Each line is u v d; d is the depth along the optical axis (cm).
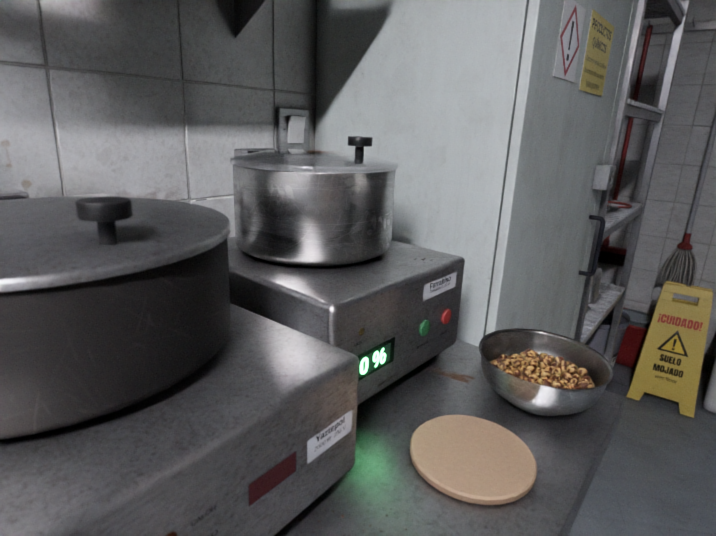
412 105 87.9
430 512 45.3
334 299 52.3
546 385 59.9
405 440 55.5
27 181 64.4
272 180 58.5
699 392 239.5
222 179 88.9
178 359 35.6
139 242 33.6
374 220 63.1
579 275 133.1
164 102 77.1
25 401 28.9
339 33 95.2
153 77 75.0
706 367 262.3
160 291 33.0
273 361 42.3
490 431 56.2
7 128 61.5
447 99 83.3
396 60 88.2
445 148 85.4
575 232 118.8
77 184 69.5
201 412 34.6
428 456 51.5
